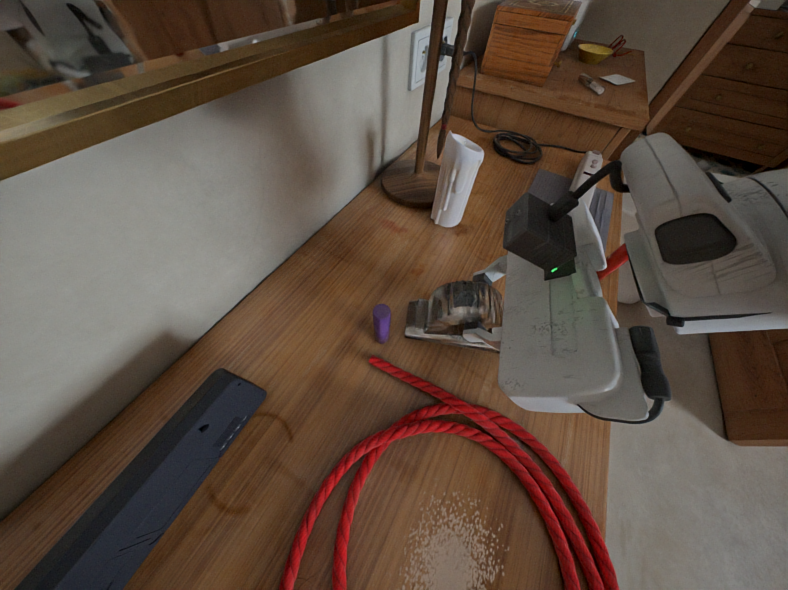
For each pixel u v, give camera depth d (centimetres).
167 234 22.8
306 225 39.3
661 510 81.6
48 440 21.8
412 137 58.9
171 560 20.2
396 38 38.5
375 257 39.2
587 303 17.3
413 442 25.5
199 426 19.5
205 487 22.8
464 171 34.6
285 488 23.0
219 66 19.1
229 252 29.3
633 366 14.7
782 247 11.2
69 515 21.4
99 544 15.7
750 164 215.5
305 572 20.1
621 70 71.0
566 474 23.6
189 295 27.3
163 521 20.3
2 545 20.2
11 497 21.2
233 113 23.2
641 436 93.6
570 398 15.3
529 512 22.8
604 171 13.8
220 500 22.3
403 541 21.4
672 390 103.7
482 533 21.8
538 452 24.7
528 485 23.1
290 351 30.2
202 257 26.7
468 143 36.0
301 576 20.0
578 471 24.7
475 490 23.5
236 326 31.7
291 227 36.6
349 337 31.6
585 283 17.6
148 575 19.7
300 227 38.3
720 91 180.7
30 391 19.3
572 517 22.7
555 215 16.3
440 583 20.1
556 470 23.8
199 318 29.7
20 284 16.5
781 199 11.5
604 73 68.7
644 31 85.9
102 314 21.2
